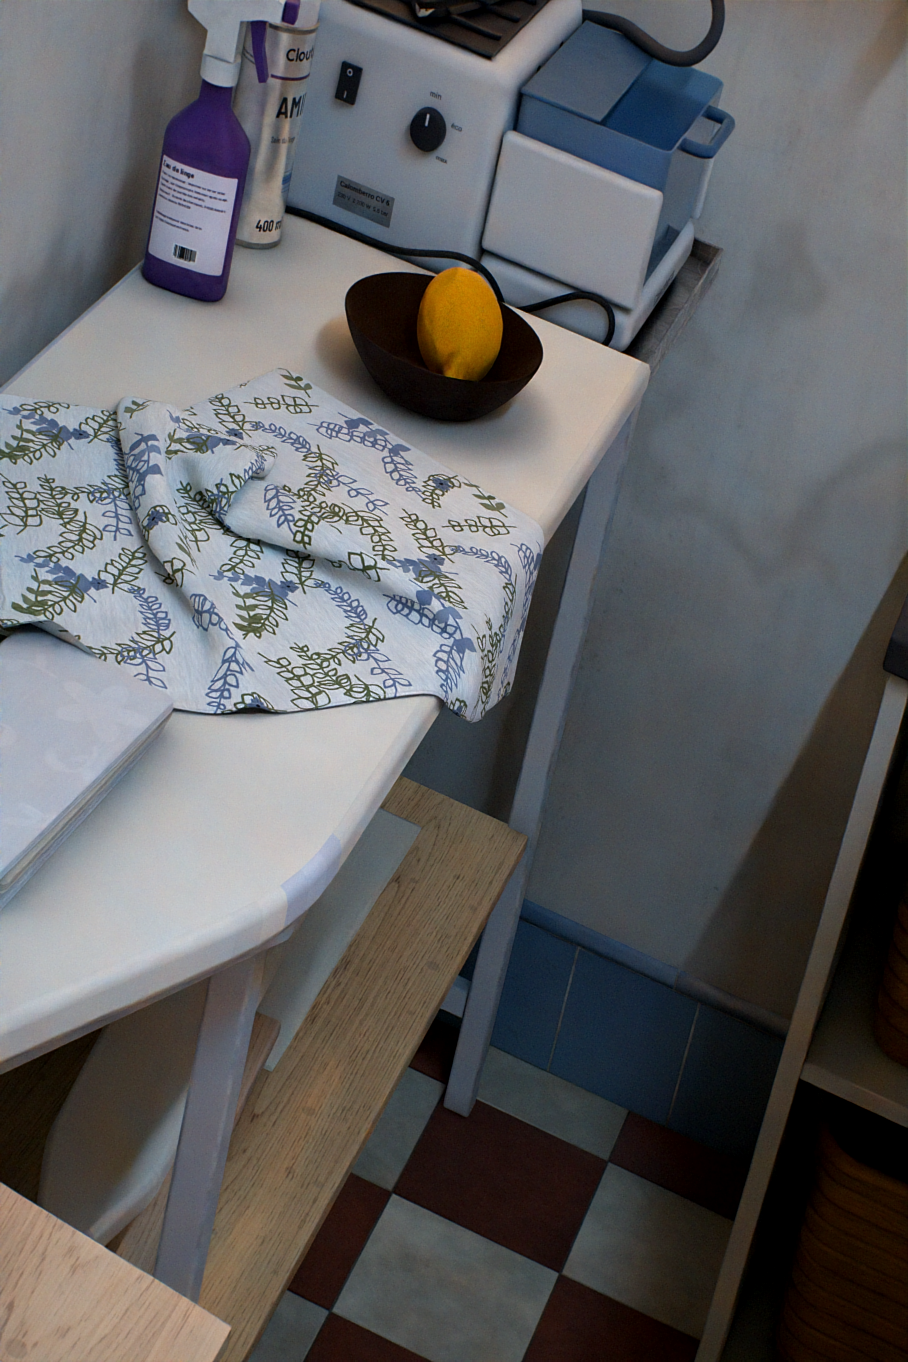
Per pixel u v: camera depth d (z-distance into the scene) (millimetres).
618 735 3382
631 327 2865
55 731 2030
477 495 2504
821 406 3177
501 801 3458
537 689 3395
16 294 2553
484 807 3467
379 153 2878
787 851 3362
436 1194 3331
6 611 2118
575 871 3457
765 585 3265
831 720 3293
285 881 2011
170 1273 2237
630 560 3306
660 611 3315
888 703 2769
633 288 2841
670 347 2961
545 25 2935
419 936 3101
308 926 3063
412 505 2462
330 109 2879
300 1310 3132
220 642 2192
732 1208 3442
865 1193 2996
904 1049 2947
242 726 2145
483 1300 3215
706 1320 3057
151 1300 1633
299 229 2838
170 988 1941
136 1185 2490
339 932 3067
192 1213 2212
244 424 2498
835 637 3259
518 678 3398
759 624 3282
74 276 2680
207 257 2646
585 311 2865
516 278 2877
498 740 3433
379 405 2593
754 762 3339
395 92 2852
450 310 2608
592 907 3465
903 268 3100
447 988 3054
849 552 3221
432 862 3212
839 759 3305
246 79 2723
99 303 2613
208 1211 2215
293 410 2540
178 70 2789
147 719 2069
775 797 3345
